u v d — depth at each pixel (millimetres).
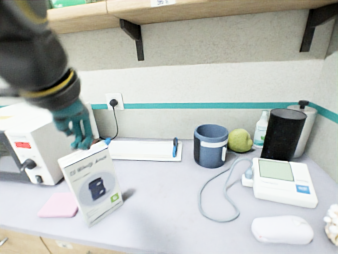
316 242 348
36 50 135
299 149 597
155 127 813
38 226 428
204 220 415
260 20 552
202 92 697
